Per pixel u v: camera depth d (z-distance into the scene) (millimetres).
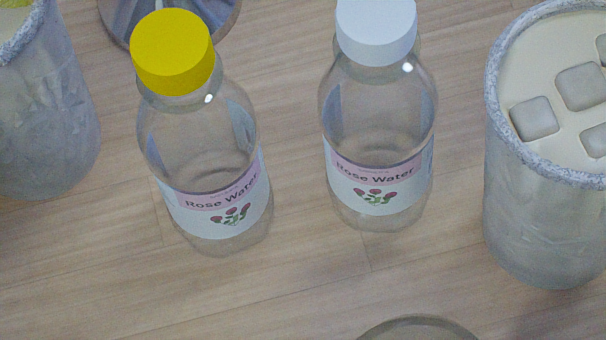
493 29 674
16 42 509
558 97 491
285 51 677
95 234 640
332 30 681
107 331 618
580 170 478
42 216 646
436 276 618
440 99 659
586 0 499
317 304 616
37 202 650
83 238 639
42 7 516
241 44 681
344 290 618
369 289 617
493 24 675
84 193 650
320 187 642
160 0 659
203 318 617
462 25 676
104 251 636
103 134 664
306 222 635
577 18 506
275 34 682
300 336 610
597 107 488
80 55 685
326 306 615
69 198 649
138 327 617
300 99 664
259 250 630
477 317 607
